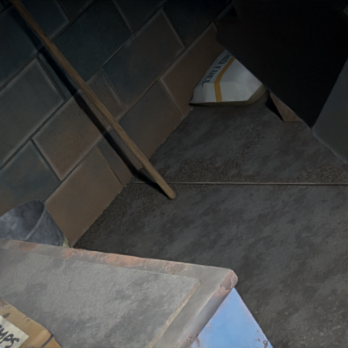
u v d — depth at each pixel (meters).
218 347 0.497
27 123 2.804
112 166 3.044
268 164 2.602
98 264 0.587
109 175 3.036
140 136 3.132
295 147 2.591
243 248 2.306
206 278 0.505
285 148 2.622
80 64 2.948
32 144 2.817
